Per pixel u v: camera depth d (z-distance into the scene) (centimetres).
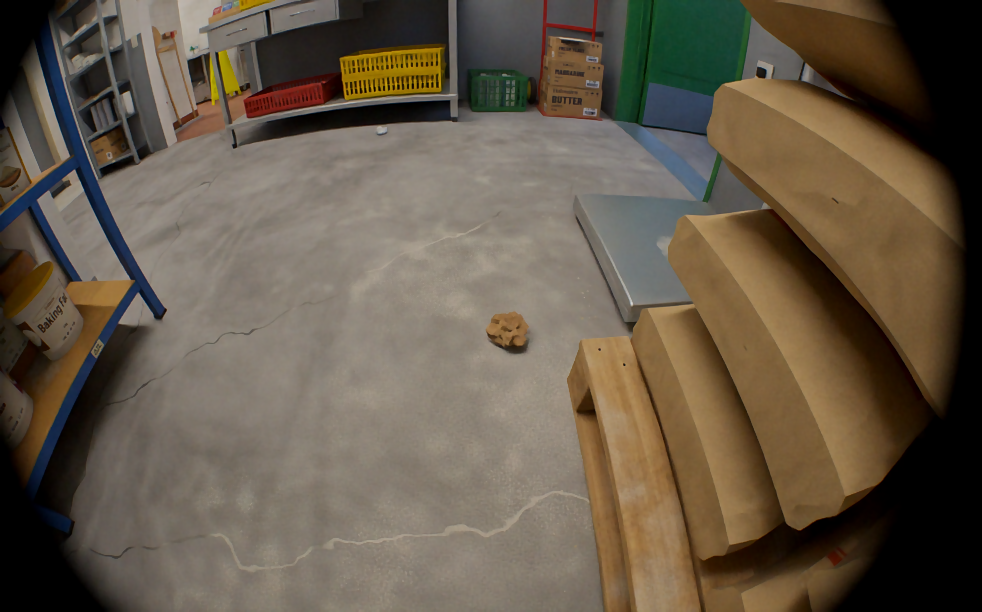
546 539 44.4
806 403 17.5
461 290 87.9
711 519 26.0
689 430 34.5
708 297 33.2
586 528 45.2
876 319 12.6
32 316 35.1
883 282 11.1
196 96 416.4
